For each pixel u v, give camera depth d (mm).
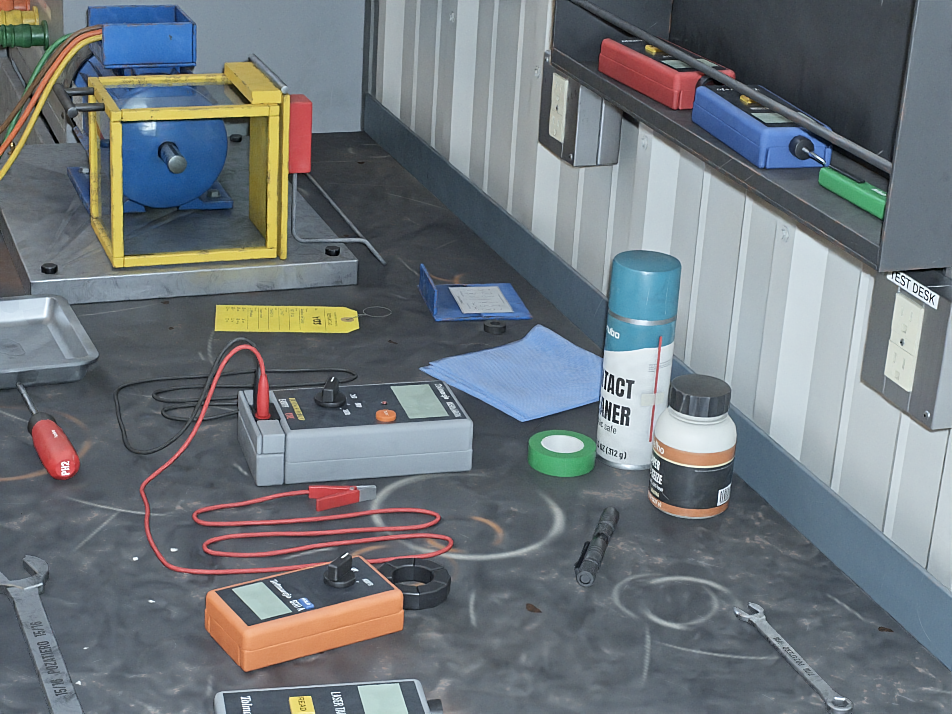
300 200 2409
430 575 1537
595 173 2155
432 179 2567
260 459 1703
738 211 1839
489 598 1549
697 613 1546
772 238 1780
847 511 1610
